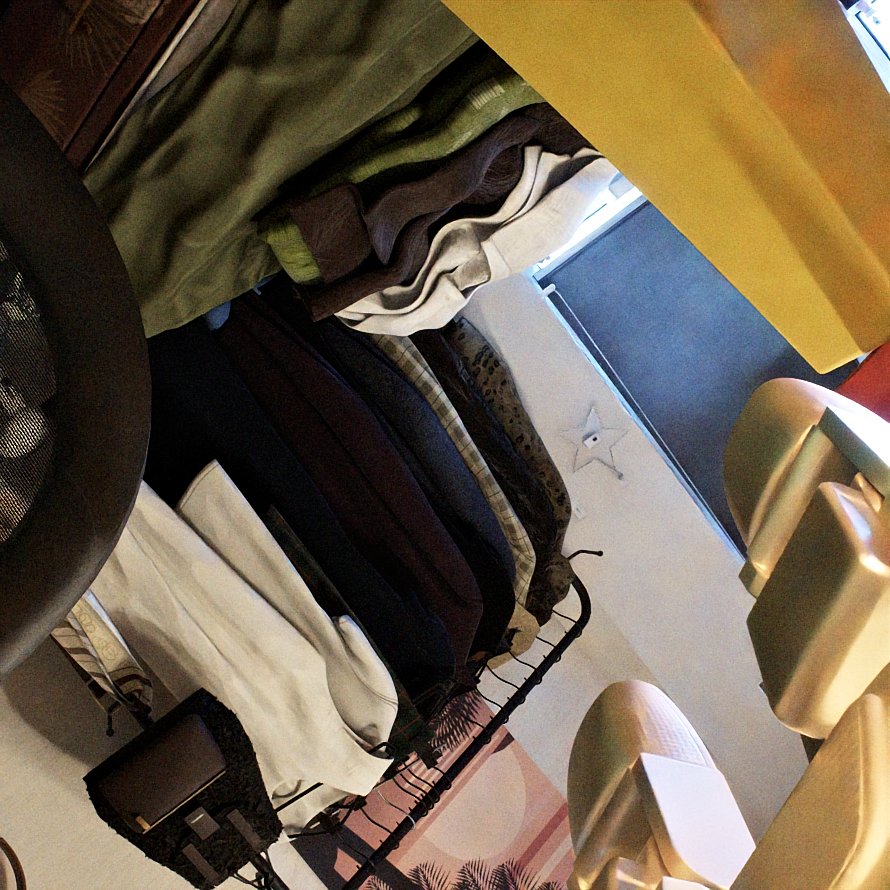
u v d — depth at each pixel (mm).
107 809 1765
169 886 2031
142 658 2054
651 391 2929
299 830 2057
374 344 2369
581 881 172
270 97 1428
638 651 2823
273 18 1360
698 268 2925
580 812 176
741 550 2940
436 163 1614
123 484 562
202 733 1764
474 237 1892
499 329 2800
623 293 2923
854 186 666
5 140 542
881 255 665
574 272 2919
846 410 156
